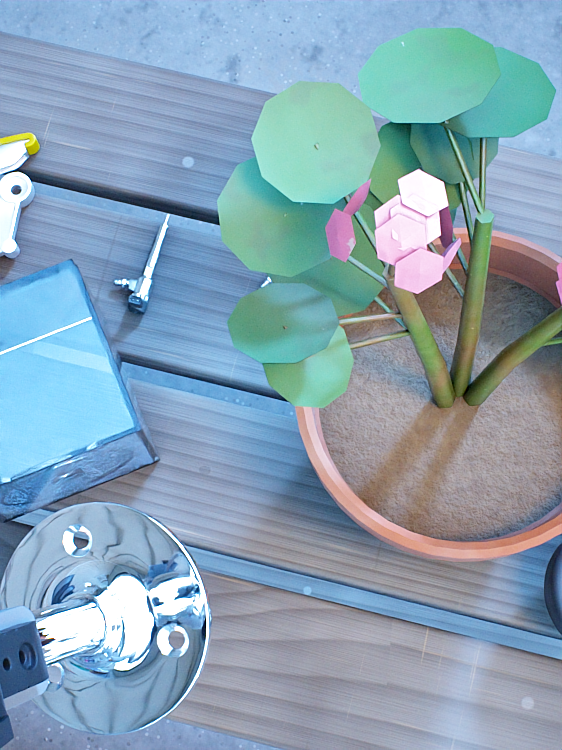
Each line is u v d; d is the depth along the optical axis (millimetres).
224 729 645
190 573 433
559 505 576
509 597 656
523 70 481
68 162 708
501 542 548
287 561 662
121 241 698
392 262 389
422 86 460
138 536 439
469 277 503
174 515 668
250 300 466
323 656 652
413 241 387
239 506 668
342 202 447
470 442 582
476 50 463
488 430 583
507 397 586
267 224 450
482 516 575
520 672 649
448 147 490
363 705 646
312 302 465
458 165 492
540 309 595
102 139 711
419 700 647
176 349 686
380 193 501
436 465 580
